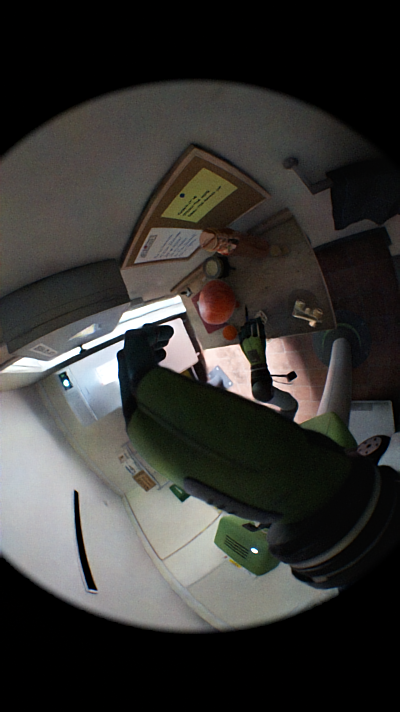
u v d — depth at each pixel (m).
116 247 0.278
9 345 0.174
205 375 2.726
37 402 1.427
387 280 0.508
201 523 1.328
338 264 0.770
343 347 0.777
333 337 0.944
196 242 0.383
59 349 0.382
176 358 2.194
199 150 0.090
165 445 0.051
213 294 0.508
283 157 0.102
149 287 0.656
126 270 0.408
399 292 0.456
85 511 0.869
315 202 0.244
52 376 1.751
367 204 0.112
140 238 0.270
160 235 0.288
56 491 0.734
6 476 0.329
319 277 0.354
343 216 0.189
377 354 0.759
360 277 0.679
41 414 1.383
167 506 1.721
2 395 0.724
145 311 1.730
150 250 0.336
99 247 0.246
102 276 0.296
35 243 0.129
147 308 1.747
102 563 0.363
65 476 1.057
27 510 0.292
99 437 2.060
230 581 0.448
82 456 1.833
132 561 0.614
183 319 2.497
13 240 0.089
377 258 0.501
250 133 0.061
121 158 0.079
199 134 0.066
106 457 2.061
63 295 0.245
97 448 2.006
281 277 0.446
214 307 0.518
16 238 0.091
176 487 1.937
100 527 0.825
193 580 0.524
